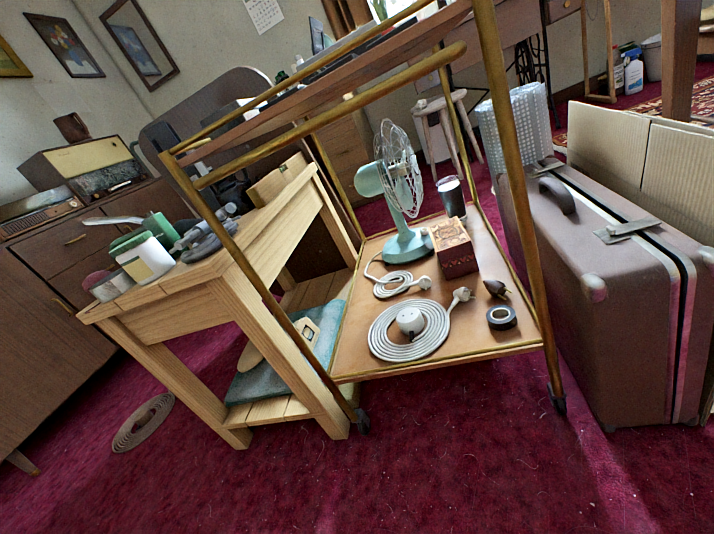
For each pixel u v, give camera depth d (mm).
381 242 1119
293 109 413
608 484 492
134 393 1428
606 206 509
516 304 607
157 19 2359
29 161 1607
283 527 653
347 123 1971
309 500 676
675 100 802
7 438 1139
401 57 524
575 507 487
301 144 1029
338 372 665
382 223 1838
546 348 504
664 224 426
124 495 926
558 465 539
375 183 839
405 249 914
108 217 626
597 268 412
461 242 712
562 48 2099
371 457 695
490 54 308
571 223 514
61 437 1383
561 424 588
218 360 1344
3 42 1873
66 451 1269
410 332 649
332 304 999
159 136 783
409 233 936
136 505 874
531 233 402
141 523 817
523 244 416
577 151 736
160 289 552
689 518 429
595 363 468
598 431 555
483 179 1727
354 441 746
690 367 437
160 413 1192
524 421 620
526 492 528
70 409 1583
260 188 729
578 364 569
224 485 802
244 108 374
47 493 1095
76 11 2387
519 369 715
